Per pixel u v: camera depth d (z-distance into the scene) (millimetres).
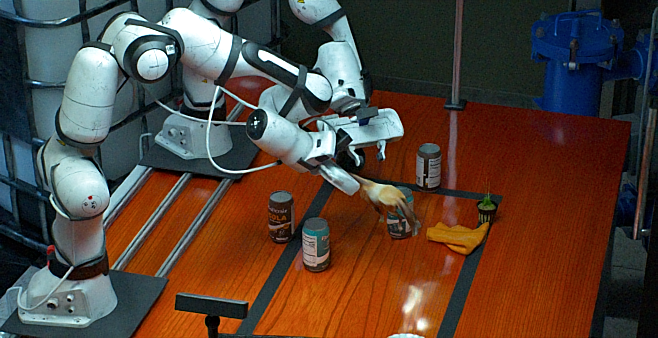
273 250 3359
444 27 5452
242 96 4105
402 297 3179
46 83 4240
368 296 3184
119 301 3127
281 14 5658
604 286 4183
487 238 3401
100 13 4241
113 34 2869
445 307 3143
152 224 3432
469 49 5463
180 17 2874
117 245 3384
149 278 3208
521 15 5323
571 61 4040
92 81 2825
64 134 2875
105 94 2846
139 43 2792
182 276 3262
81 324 3035
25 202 4587
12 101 4341
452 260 3315
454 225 3455
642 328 2573
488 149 3805
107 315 3079
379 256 3332
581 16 4221
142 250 3363
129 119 4495
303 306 3150
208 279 3250
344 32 3400
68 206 2857
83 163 2909
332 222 3472
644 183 3058
